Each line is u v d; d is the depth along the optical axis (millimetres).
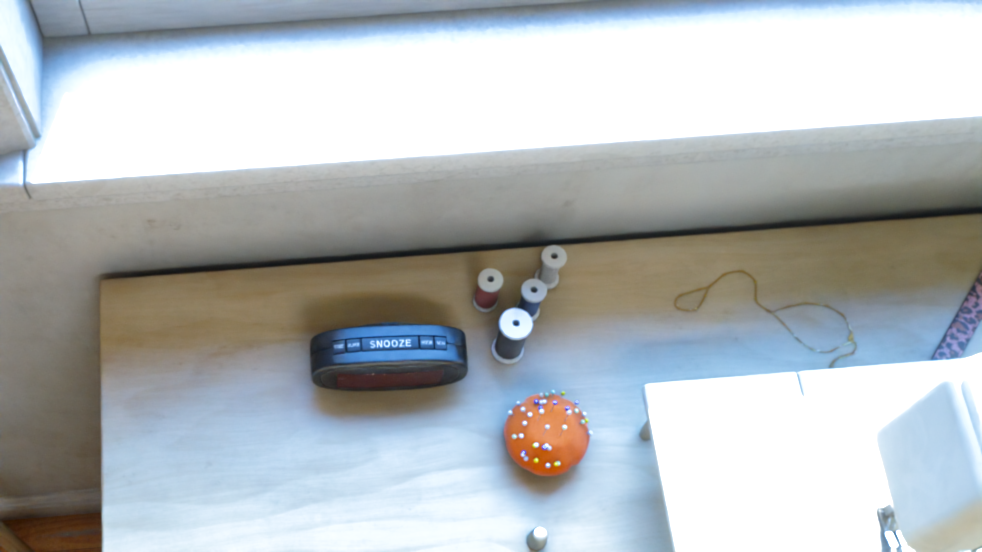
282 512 949
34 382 1270
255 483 958
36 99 836
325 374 945
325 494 955
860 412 901
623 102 859
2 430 1401
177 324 1012
